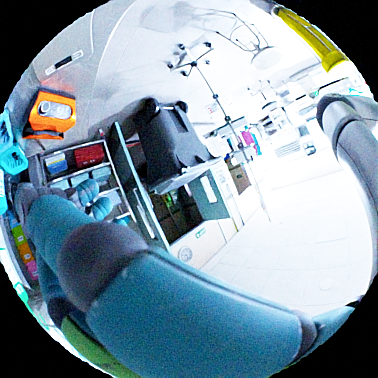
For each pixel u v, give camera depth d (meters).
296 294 1.206
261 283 1.729
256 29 0.766
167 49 0.974
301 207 3.223
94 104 1.243
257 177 5.273
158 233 1.831
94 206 0.091
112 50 0.727
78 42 0.123
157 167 1.808
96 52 0.192
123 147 1.770
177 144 1.674
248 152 1.239
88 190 0.078
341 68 0.354
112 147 2.100
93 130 1.679
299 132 4.235
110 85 1.117
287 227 2.775
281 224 3.031
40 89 0.163
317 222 2.266
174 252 2.603
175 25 0.705
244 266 2.305
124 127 2.044
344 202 2.143
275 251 2.266
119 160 2.021
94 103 1.229
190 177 2.049
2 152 0.148
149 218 1.872
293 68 1.743
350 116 0.091
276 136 4.836
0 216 0.206
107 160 2.260
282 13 0.336
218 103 1.193
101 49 0.192
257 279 1.850
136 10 0.411
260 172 5.554
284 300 1.233
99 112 1.416
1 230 0.184
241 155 1.262
